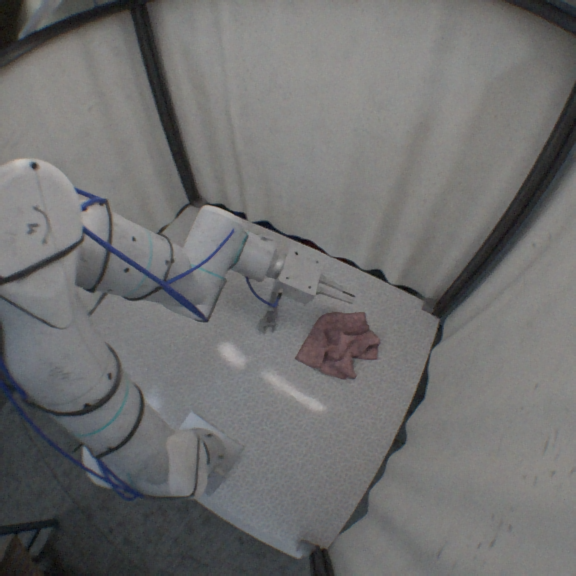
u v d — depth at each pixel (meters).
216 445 0.641
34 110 0.401
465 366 0.540
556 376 0.216
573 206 0.278
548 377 0.233
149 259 0.325
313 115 0.619
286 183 0.856
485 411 0.344
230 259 0.522
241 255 0.584
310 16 0.391
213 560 0.988
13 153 0.406
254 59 0.545
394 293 0.926
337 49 0.438
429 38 0.316
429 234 0.702
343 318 0.869
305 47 0.461
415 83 0.409
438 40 0.313
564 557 0.060
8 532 0.502
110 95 0.595
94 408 0.184
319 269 0.638
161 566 0.914
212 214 0.483
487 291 0.586
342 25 0.384
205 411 0.728
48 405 0.155
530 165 0.383
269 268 0.612
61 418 0.167
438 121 0.464
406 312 0.886
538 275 0.346
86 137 0.605
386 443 0.665
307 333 0.859
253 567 0.976
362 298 0.920
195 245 0.479
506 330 0.411
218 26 0.477
